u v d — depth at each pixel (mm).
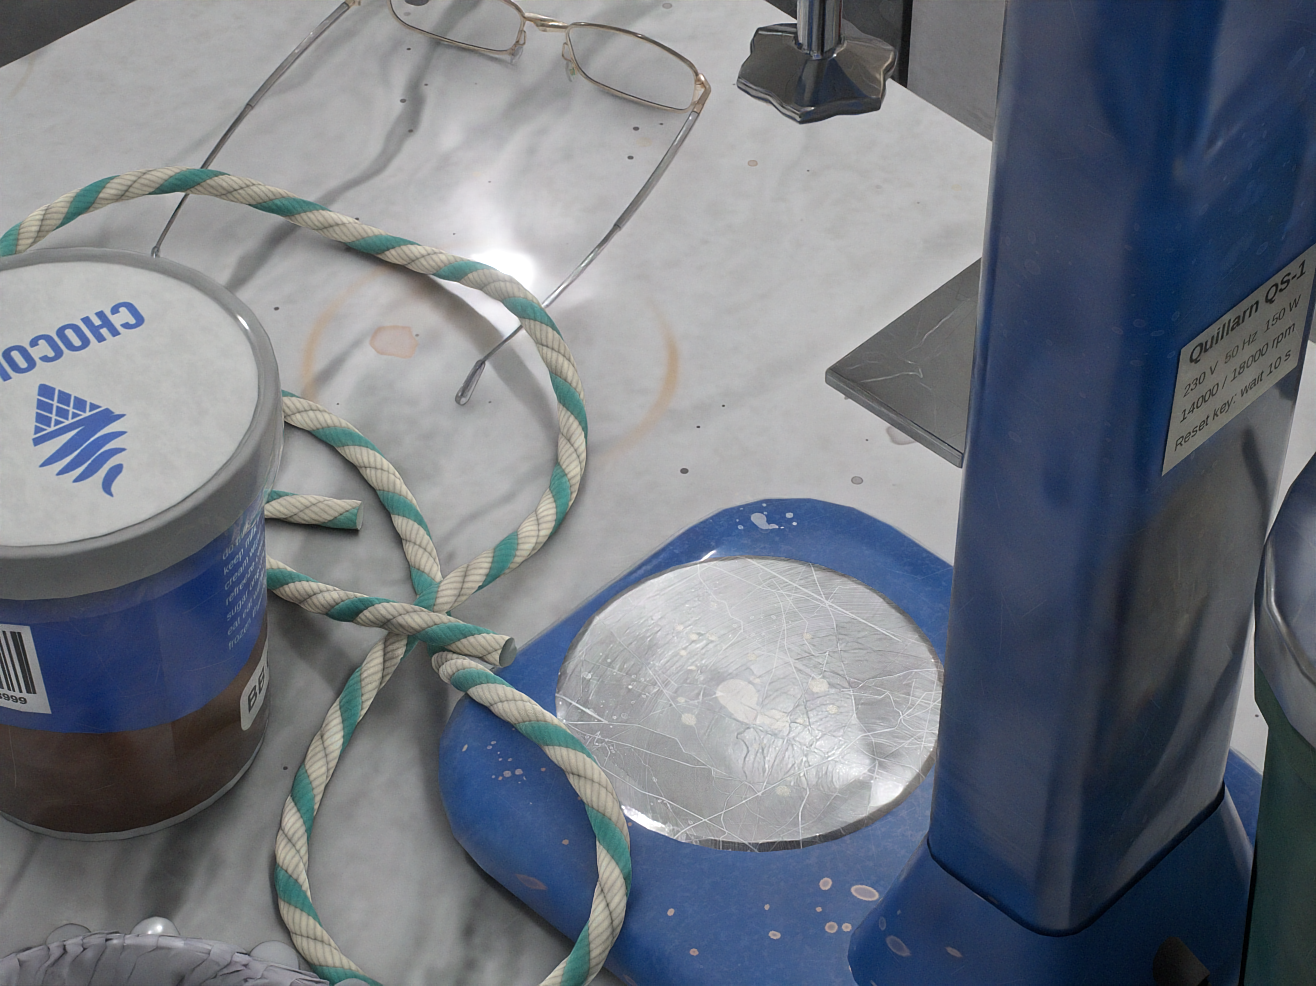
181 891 710
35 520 645
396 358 839
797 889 683
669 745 711
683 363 837
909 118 913
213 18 948
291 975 668
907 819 697
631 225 878
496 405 825
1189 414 537
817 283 860
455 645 733
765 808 698
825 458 811
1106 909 636
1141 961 649
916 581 749
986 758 610
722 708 719
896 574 751
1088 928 631
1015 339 535
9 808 718
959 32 2045
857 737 713
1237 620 607
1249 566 597
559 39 940
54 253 704
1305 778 475
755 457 811
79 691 677
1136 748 602
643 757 709
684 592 746
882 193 888
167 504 649
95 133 908
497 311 852
